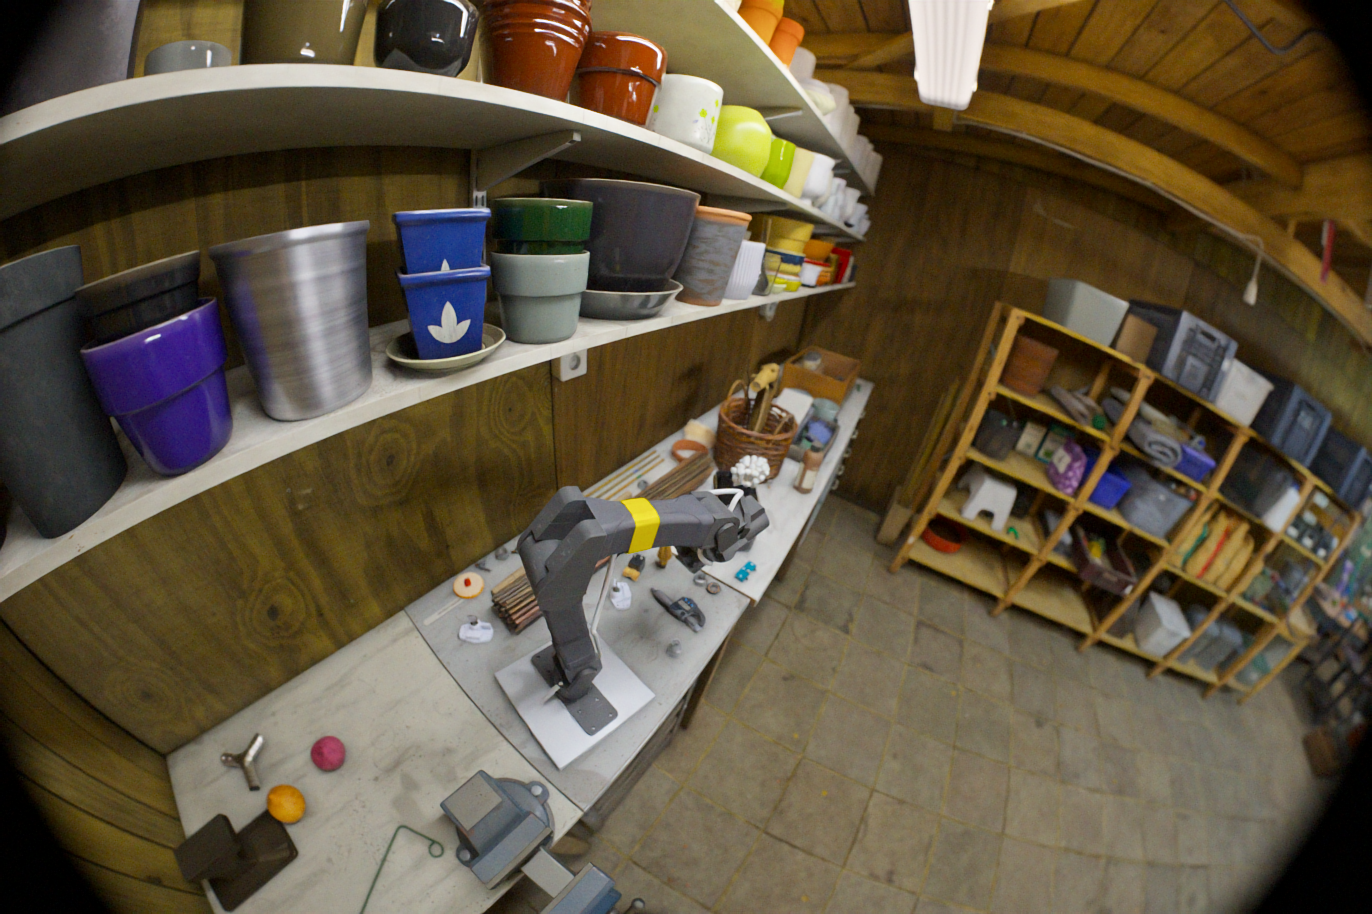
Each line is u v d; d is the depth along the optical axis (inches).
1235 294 29.59
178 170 6.34
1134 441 43.06
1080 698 46.60
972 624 69.53
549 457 37.85
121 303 3.19
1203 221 25.85
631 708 23.26
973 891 21.50
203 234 8.78
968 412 81.89
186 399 5.60
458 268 13.02
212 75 3.03
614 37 13.23
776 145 30.73
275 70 4.44
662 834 35.22
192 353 5.55
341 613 21.40
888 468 99.14
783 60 25.35
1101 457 49.23
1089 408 53.84
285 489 16.51
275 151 10.27
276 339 7.96
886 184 75.14
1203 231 31.70
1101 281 52.93
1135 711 38.20
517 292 16.29
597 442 43.87
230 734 11.05
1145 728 33.39
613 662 26.42
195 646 10.62
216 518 12.49
